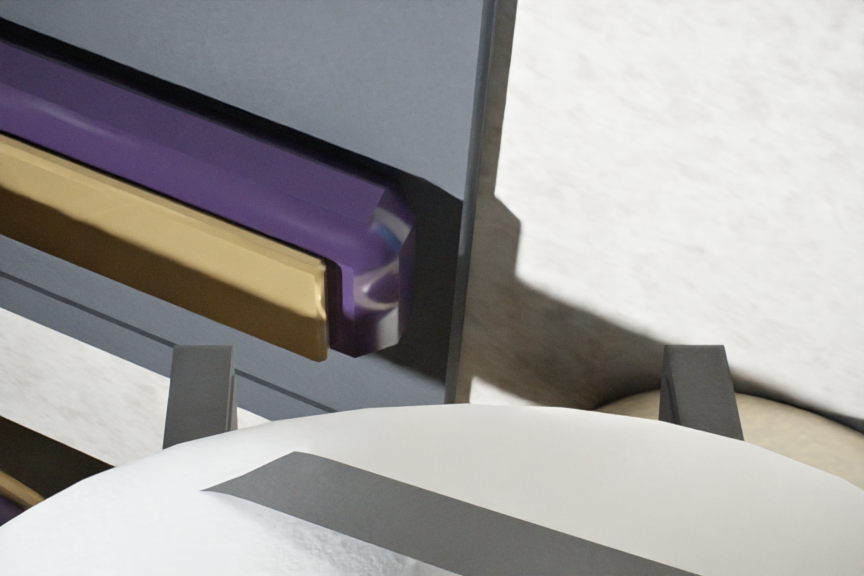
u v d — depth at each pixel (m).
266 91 0.291
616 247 0.294
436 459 0.136
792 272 0.282
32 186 0.302
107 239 0.306
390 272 0.295
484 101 0.274
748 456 0.142
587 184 0.285
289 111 0.293
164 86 0.300
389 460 0.136
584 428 0.140
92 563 0.134
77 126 0.295
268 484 0.134
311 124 0.293
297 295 0.297
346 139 0.293
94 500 0.140
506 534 0.123
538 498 0.132
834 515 0.138
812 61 0.246
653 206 0.283
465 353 0.336
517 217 0.298
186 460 0.141
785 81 0.251
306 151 0.295
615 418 0.143
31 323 0.393
